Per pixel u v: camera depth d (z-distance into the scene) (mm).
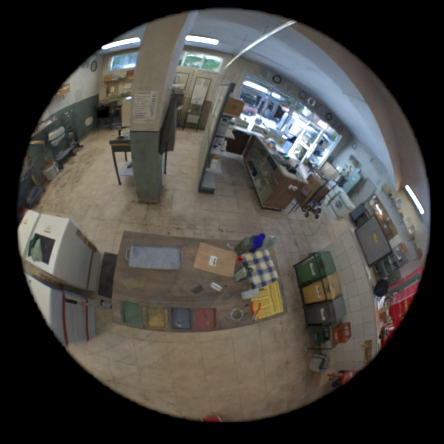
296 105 3952
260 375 899
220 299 822
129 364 619
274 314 830
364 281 1055
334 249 1732
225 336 1254
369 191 3929
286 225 2779
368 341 495
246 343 1233
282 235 2565
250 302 858
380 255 968
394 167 1472
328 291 1358
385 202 3060
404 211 2021
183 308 710
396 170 1536
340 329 935
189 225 2093
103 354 536
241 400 564
